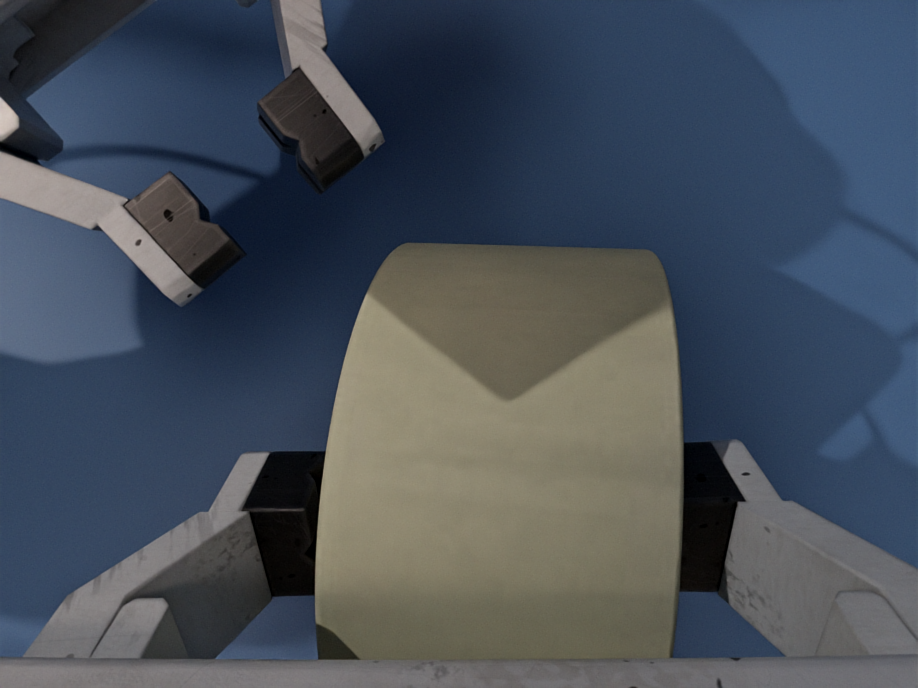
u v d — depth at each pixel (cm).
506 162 32.2
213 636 8.6
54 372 29.5
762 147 32.3
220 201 31.8
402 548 8.4
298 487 9.2
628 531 7.9
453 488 8.4
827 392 28.9
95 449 28.5
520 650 8.2
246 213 31.6
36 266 31.0
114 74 34.0
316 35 10.1
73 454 28.5
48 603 26.7
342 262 30.8
